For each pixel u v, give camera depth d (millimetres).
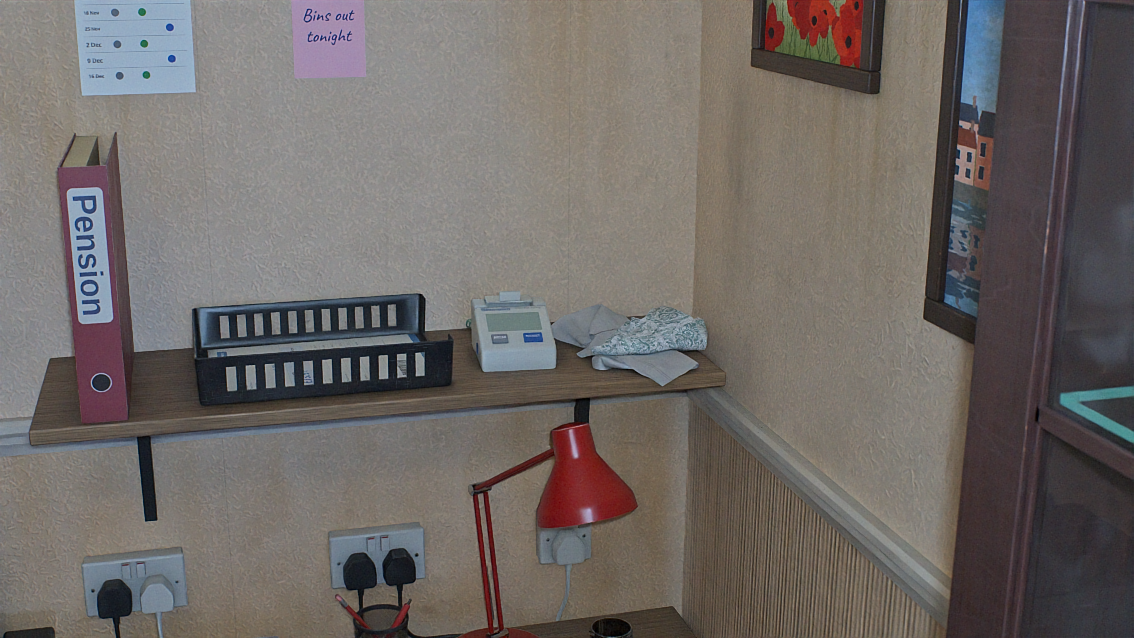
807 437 1746
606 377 1803
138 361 1856
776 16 1730
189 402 1696
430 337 1977
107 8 1769
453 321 2019
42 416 1641
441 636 2112
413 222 1962
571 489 1735
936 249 1377
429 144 1938
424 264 1983
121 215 1801
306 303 1925
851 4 1534
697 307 2100
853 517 1588
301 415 1680
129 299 1863
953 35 1318
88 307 1584
